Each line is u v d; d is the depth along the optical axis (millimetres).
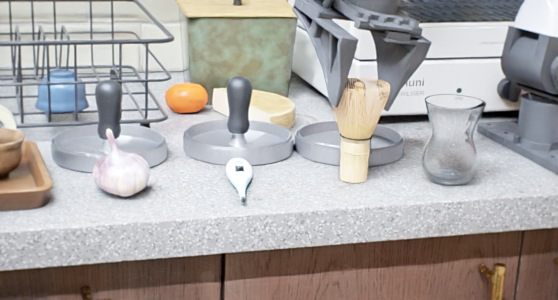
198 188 1020
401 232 1008
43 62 1269
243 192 984
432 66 1269
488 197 1027
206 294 1012
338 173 1084
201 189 1017
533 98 1163
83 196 984
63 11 1451
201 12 1297
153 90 1411
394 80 1040
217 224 947
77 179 1032
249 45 1325
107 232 919
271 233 966
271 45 1331
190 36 1315
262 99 1270
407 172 1096
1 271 943
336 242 990
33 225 906
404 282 1075
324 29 1024
